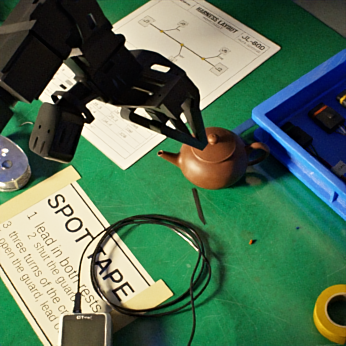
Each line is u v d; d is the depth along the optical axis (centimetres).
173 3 103.4
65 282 76.3
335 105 89.1
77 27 56.7
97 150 87.3
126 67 61.7
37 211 82.1
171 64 60.3
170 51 97.1
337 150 84.7
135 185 83.8
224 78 93.5
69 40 59.3
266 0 103.2
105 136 88.4
